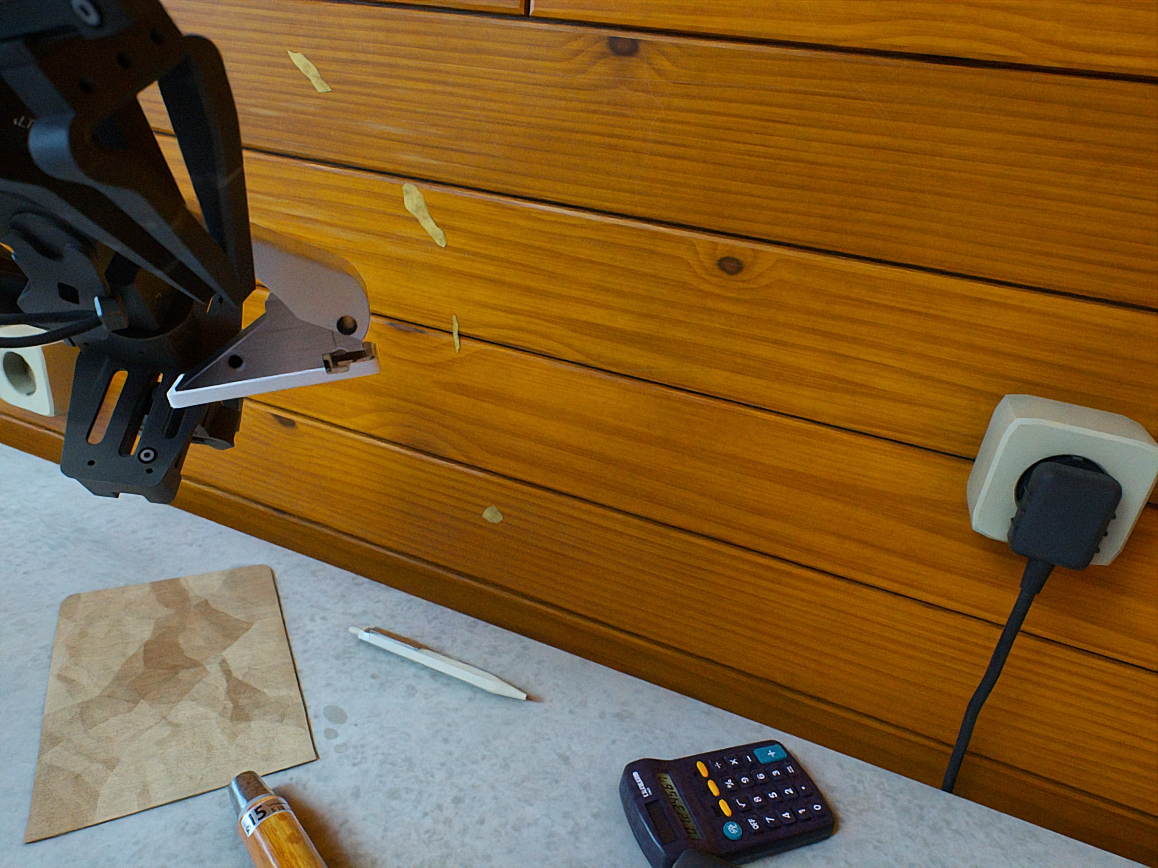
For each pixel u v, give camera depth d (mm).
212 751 412
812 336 407
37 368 602
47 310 297
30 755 399
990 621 431
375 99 453
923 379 394
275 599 535
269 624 510
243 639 494
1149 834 436
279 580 558
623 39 389
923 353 389
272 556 584
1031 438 347
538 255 450
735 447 446
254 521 631
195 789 390
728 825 395
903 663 455
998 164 348
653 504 481
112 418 342
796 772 433
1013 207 352
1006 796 462
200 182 228
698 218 407
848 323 398
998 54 333
